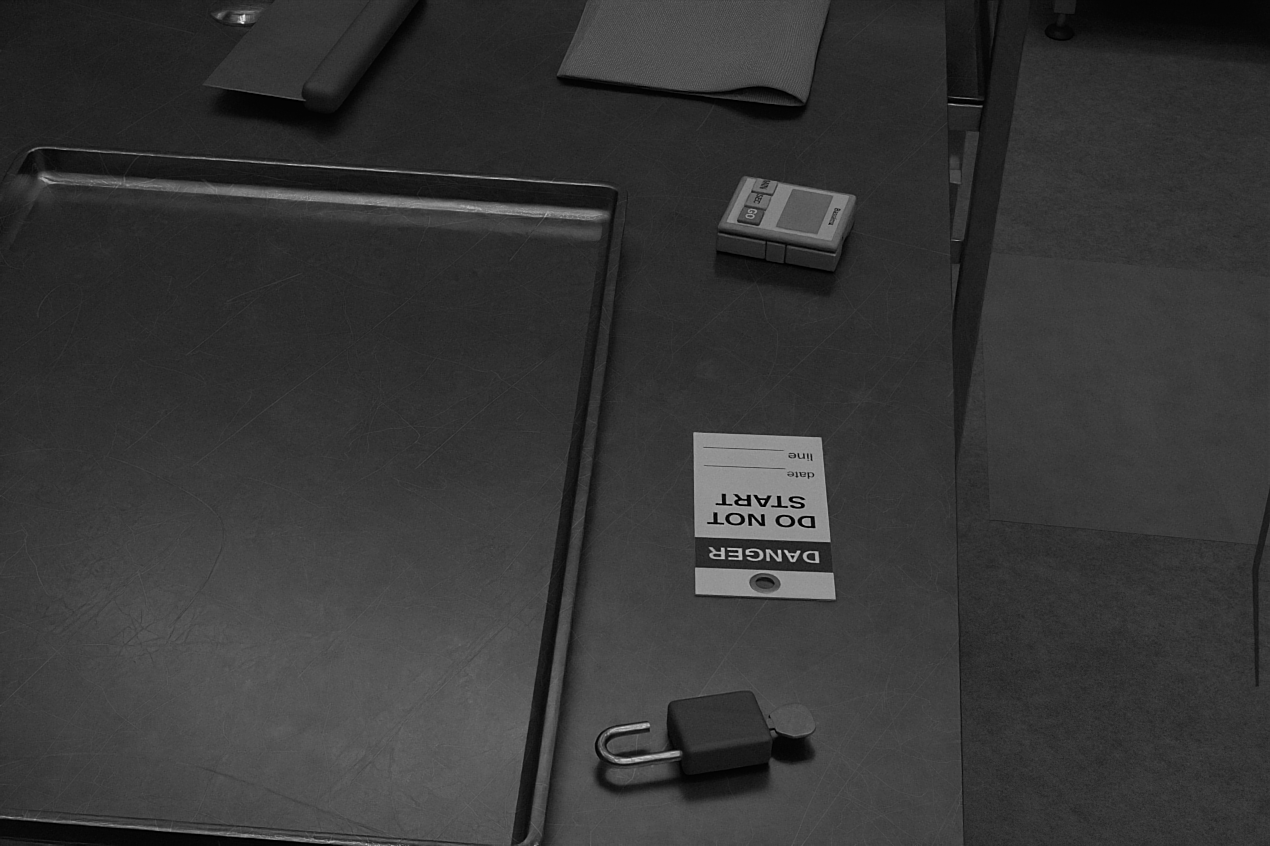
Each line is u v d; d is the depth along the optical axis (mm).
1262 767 2353
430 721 1125
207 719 1120
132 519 1242
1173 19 3767
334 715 1126
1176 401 2878
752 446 1322
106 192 1519
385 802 1079
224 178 1523
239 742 1108
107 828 1032
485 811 1077
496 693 1143
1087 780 2328
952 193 2565
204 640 1166
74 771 1088
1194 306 3059
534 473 1290
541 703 1134
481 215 1515
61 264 1446
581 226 1508
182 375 1353
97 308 1407
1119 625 2525
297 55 1667
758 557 1240
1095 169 3350
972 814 2282
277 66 1652
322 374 1360
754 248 1485
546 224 1509
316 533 1239
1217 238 3206
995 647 2487
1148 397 2883
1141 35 3714
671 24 1748
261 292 1429
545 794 1057
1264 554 2637
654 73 1682
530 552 1233
